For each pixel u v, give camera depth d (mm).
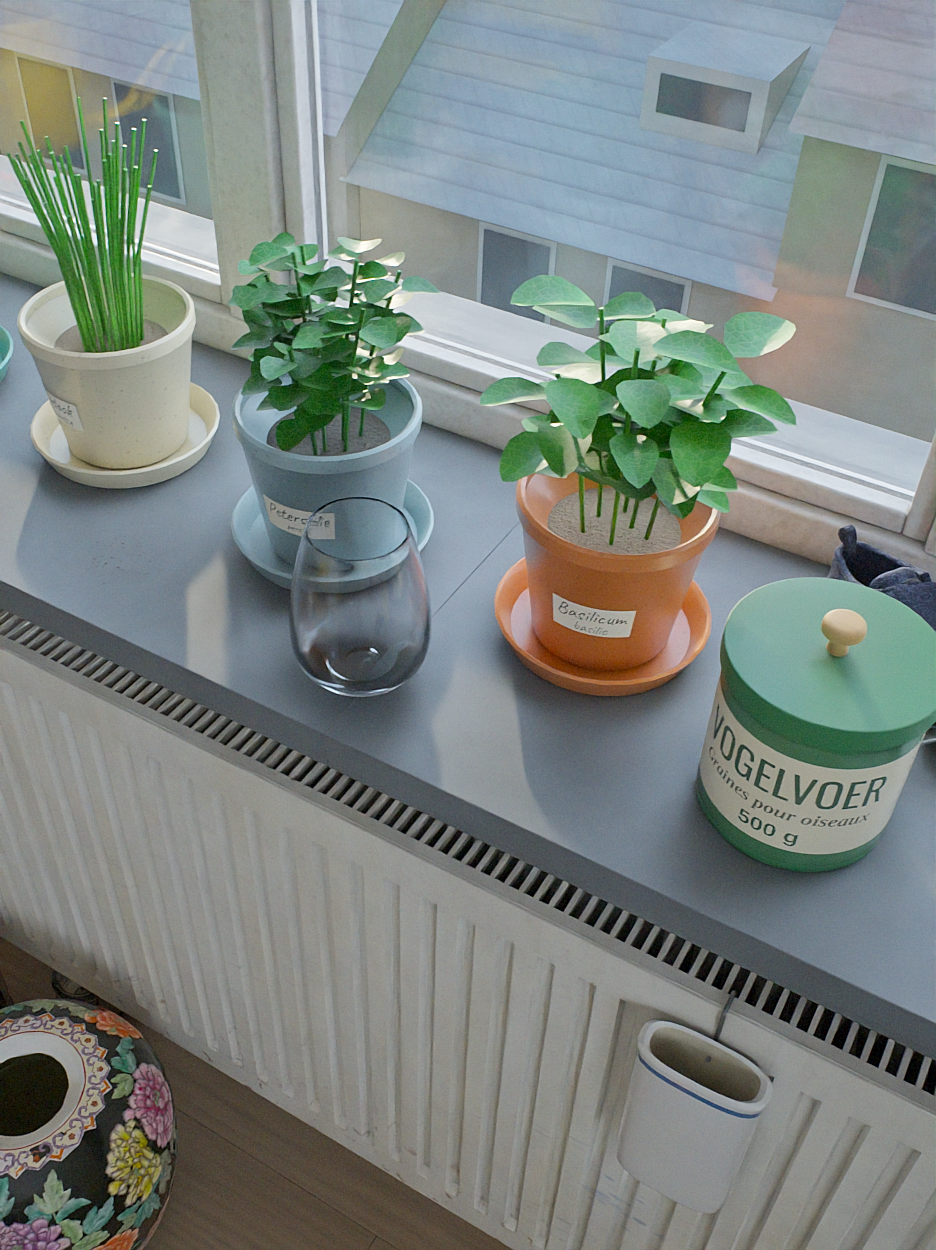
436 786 717
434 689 774
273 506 808
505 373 954
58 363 848
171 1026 1368
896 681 623
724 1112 820
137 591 833
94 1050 1218
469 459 957
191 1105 1490
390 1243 1380
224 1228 1387
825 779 626
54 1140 1150
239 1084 1511
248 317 778
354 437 823
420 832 979
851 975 634
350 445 816
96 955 1358
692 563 731
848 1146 851
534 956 902
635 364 643
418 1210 1408
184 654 790
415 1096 1148
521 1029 974
